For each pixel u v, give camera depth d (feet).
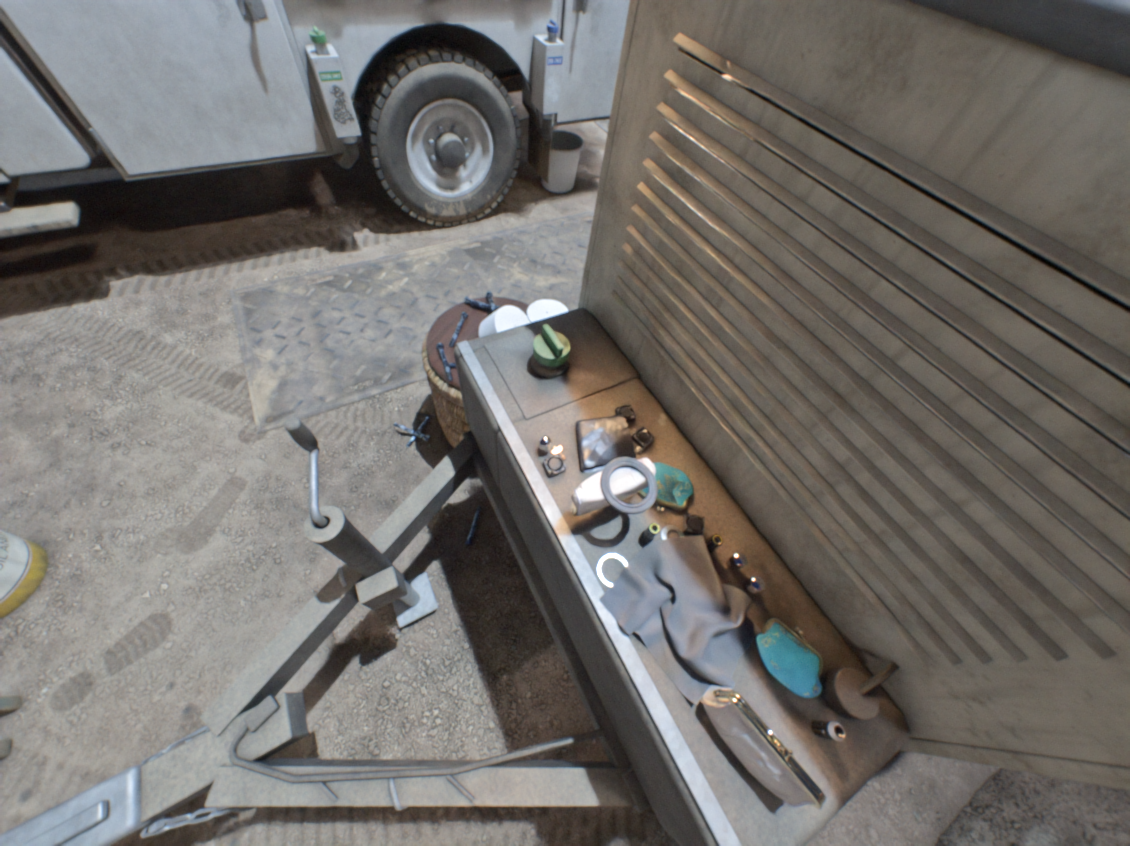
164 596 4.115
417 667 3.978
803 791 1.477
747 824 1.600
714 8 1.528
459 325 4.374
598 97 7.253
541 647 4.169
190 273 6.637
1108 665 1.195
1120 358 0.969
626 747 2.324
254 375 5.649
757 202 1.646
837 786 1.690
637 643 1.912
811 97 1.351
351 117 5.525
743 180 1.666
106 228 7.044
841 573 1.927
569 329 3.010
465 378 2.784
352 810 3.394
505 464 2.579
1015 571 1.295
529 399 2.625
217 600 4.137
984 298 1.150
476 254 7.569
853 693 1.795
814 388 1.712
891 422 1.487
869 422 1.558
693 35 1.638
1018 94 0.973
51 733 3.488
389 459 5.158
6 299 5.998
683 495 2.302
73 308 6.025
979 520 1.351
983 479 1.302
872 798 3.748
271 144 5.638
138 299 6.232
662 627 1.934
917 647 1.700
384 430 5.379
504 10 5.771
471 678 3.971
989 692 1.520
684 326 2.287
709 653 1.873
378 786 2.295
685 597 2.037
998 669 1.463
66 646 3.823
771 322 1.783
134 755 3.458
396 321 6.454
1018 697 1.438
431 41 6.081
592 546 2.144
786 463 1.986
